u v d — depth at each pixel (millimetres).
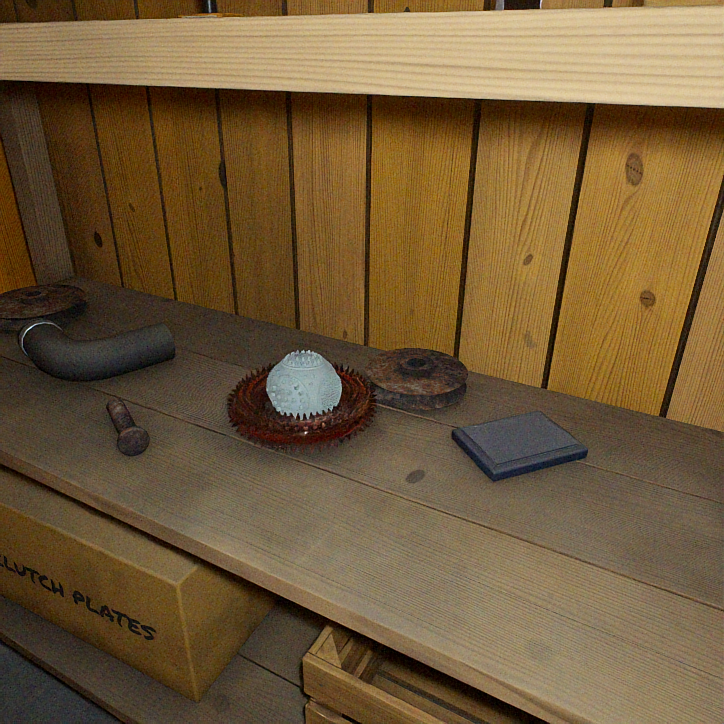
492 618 430
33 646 809
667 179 709
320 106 887
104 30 312
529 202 796
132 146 1096
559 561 479
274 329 879
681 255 734
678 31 198
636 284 771
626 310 790
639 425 657
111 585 713
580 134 735
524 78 226
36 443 619
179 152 1048
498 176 802
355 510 531
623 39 206
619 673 393
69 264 1073
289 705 738
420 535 504
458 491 555
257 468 584
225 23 277
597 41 210
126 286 1257
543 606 440
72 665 785
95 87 1083
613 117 711
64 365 708
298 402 612
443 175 838
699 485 565
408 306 947
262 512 528
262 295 1085
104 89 1075
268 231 1022
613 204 748
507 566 474
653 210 729
